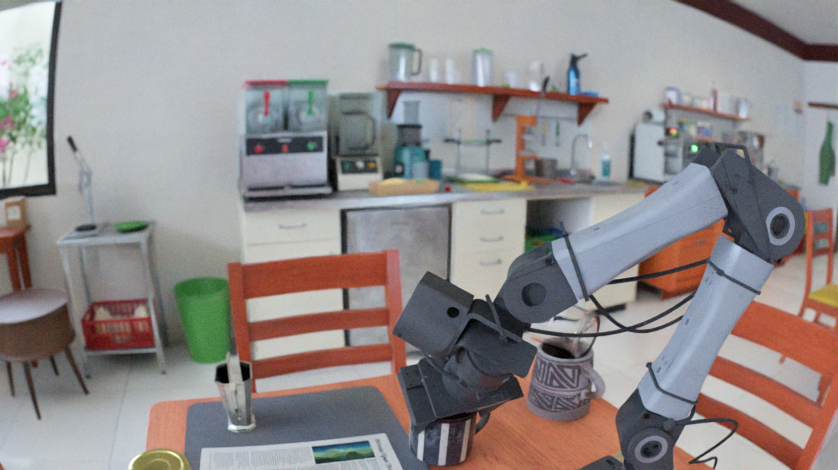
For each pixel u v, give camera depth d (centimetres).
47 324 164.4
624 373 242.1
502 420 76.3
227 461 60.8
